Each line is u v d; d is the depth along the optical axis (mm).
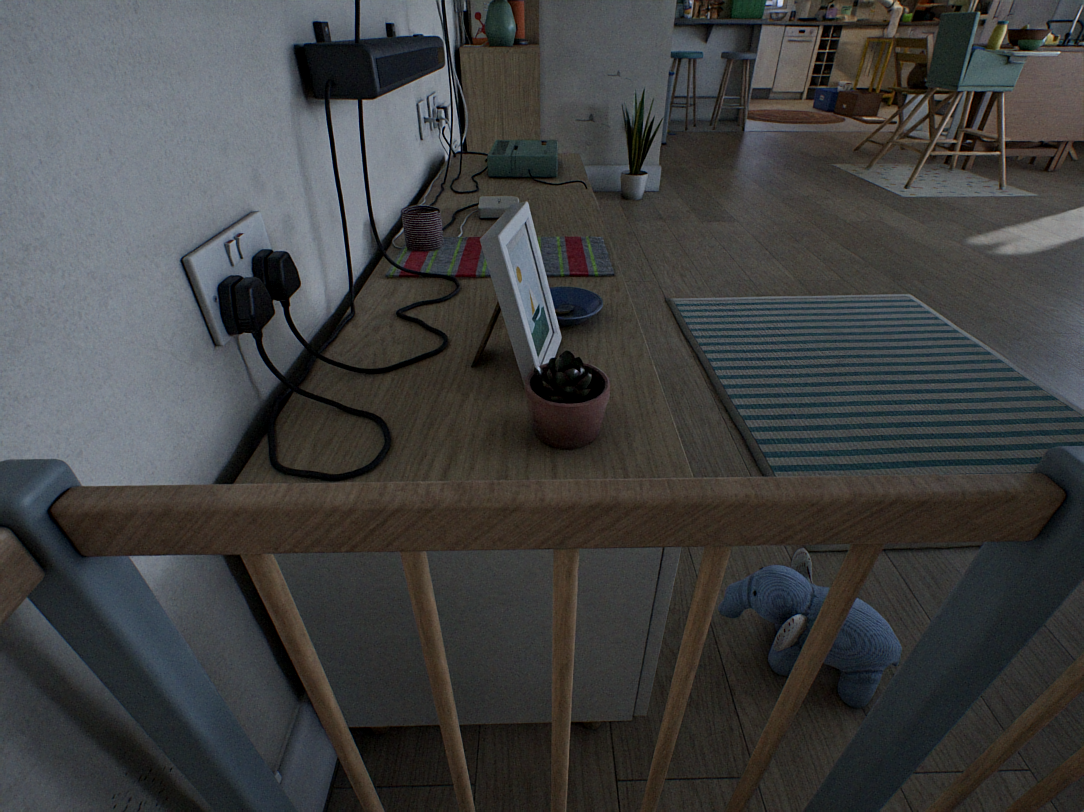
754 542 279
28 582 254
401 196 1222
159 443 435
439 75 1724
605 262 957
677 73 5404
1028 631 317
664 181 3617
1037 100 3613
